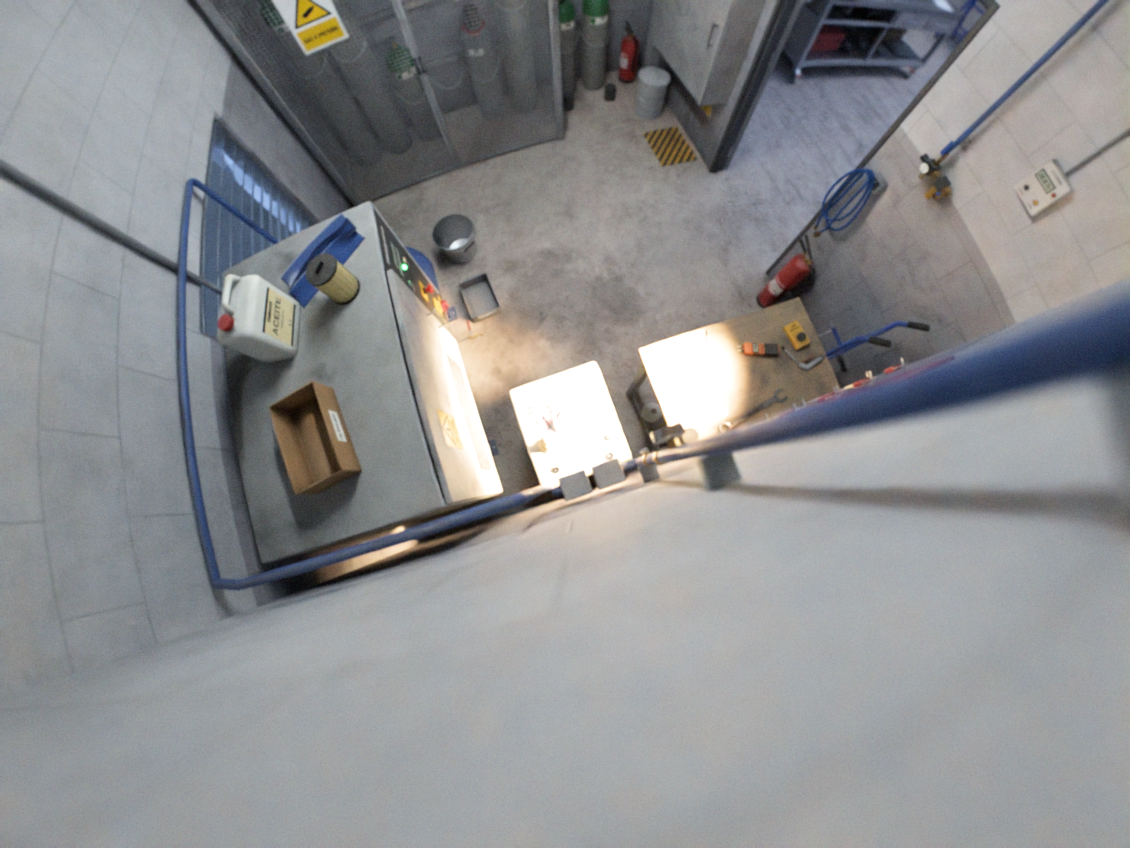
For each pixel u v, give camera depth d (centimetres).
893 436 38.0
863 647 10.3
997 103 81.5
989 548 11.3
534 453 174.7
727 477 54.4
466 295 263.8
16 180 43.6
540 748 11.3
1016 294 106.0
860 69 315.8
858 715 7.8
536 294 264.2
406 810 9.1
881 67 318.7
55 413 51.8
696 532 34.9
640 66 305.0
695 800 7.3
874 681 8.6
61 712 20.3
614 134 289.4
